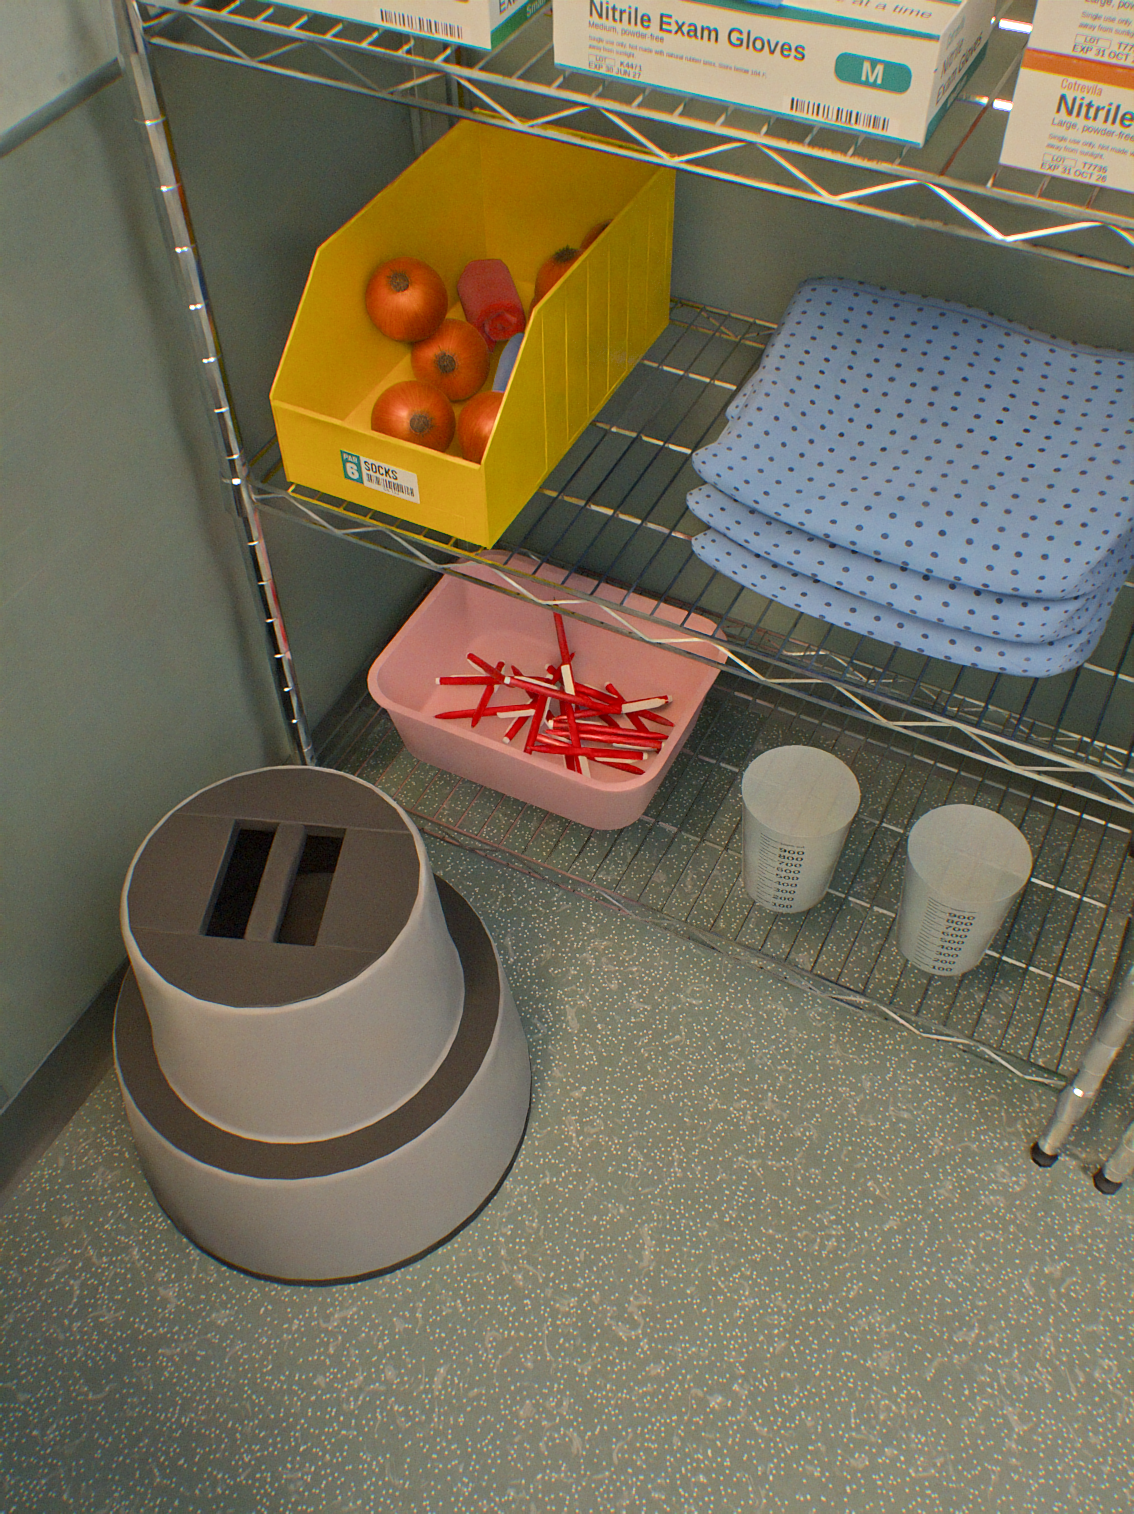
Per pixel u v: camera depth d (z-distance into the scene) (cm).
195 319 117.7
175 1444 133.4
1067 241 127.7
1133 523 113.7
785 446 116.1
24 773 129.0
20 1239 145.9
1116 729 164.8
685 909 170.2
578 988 163.6
